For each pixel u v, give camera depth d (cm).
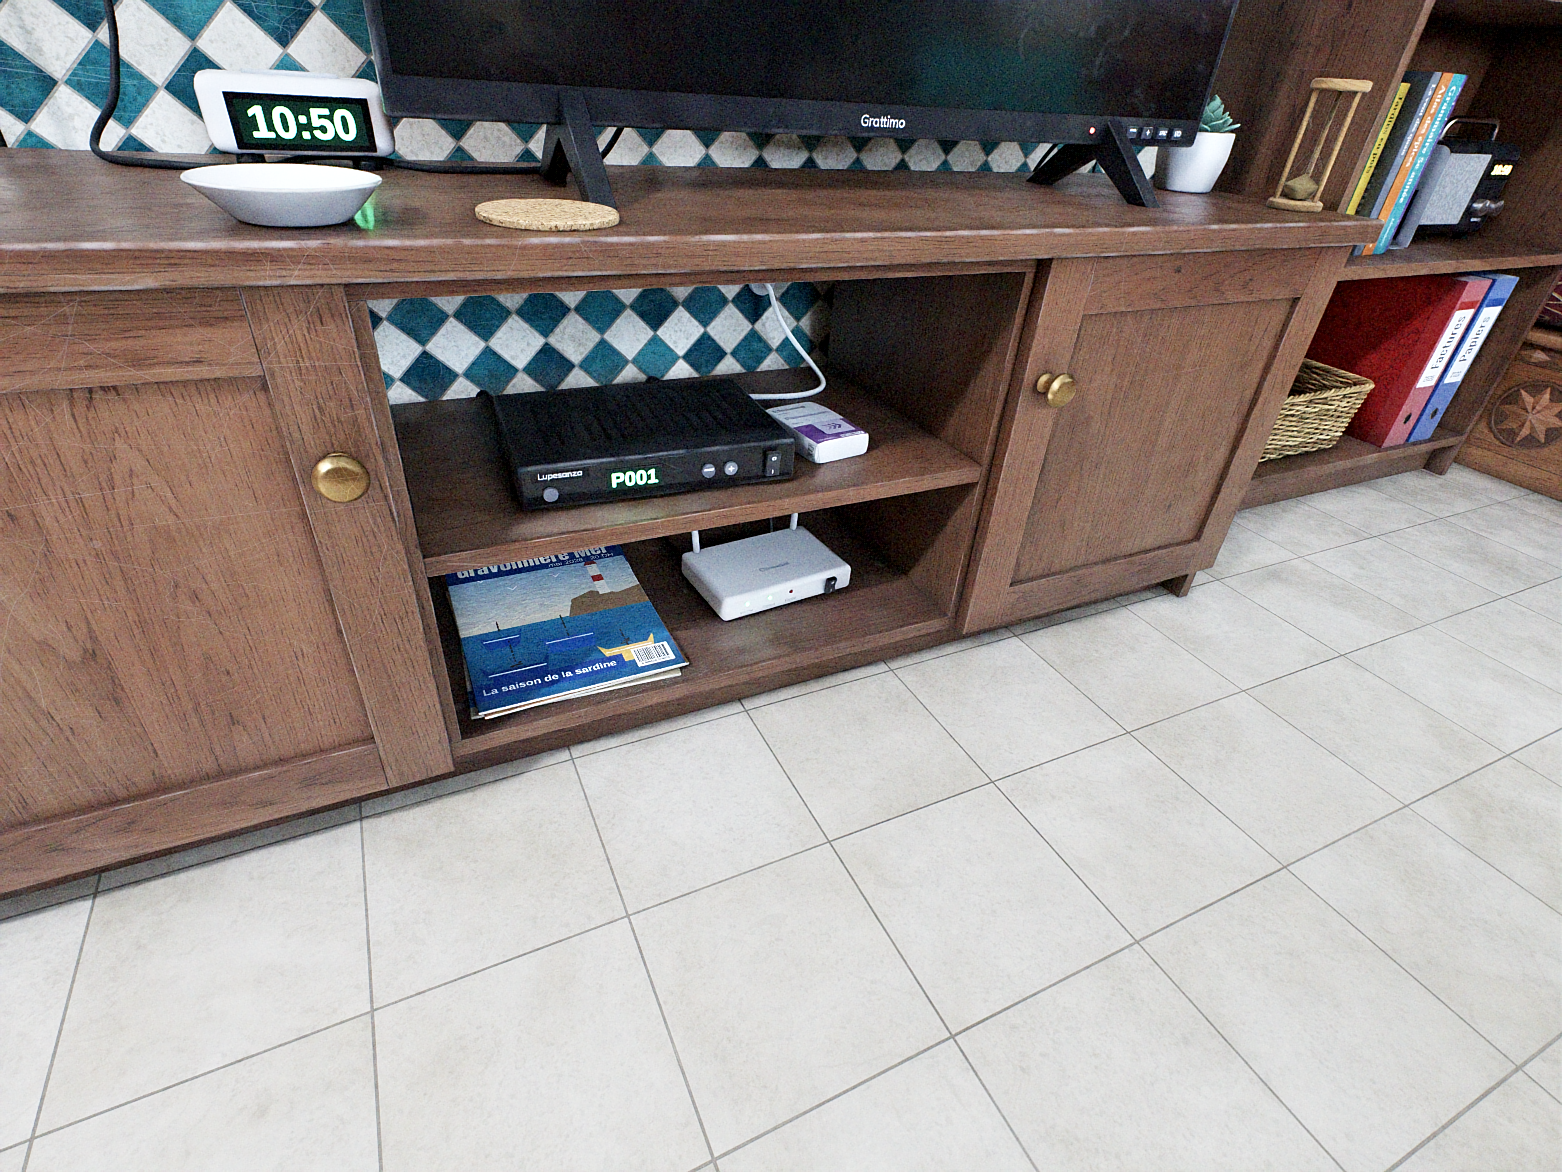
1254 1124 58.4
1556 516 150.9
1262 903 74.3
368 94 68.2
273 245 45.9
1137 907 73.0
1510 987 69.0
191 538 54.1
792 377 105.8
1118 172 87.7
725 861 74.1
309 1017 60.3
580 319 99.6
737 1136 55.4
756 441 75.2
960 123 80.3
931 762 86.5
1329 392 135.7
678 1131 55.4
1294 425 138.1
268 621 59.3
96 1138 53.2
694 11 65.1
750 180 83.6
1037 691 97.8
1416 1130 58.9
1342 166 107.2
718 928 68.4
